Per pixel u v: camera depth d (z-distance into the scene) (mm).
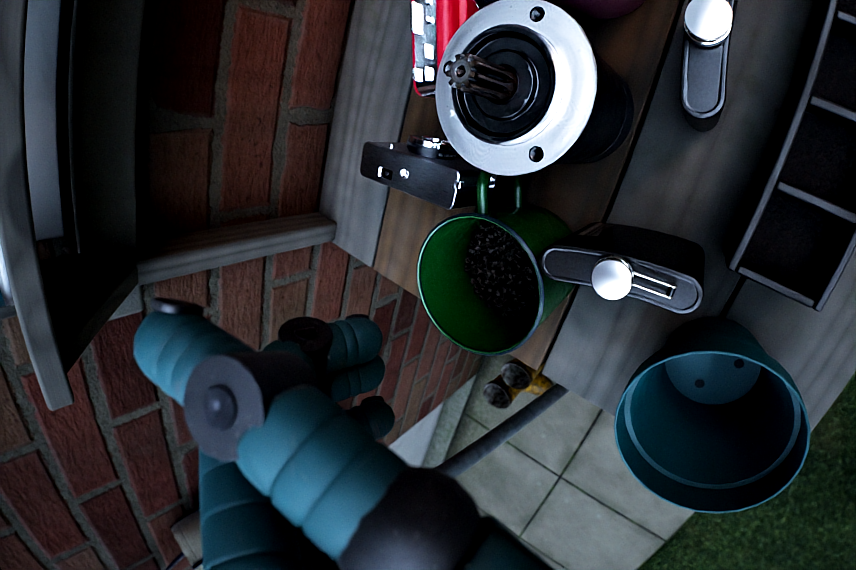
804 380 236
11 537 274
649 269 204
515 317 329
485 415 1495
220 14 319
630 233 267
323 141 485
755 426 226
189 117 339
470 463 624
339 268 608
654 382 272
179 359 60
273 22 365
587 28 286
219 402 55
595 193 307
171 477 472
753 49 226
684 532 1106
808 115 198
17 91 124
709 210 262
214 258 362
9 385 263
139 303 332
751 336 235
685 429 258
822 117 193
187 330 63
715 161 254
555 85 172
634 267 208
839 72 182
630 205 293
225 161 389
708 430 253
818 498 853
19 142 132
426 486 52
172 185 351
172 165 344
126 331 360
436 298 310
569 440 1305
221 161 385
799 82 192
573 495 1330
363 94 426
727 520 1020
